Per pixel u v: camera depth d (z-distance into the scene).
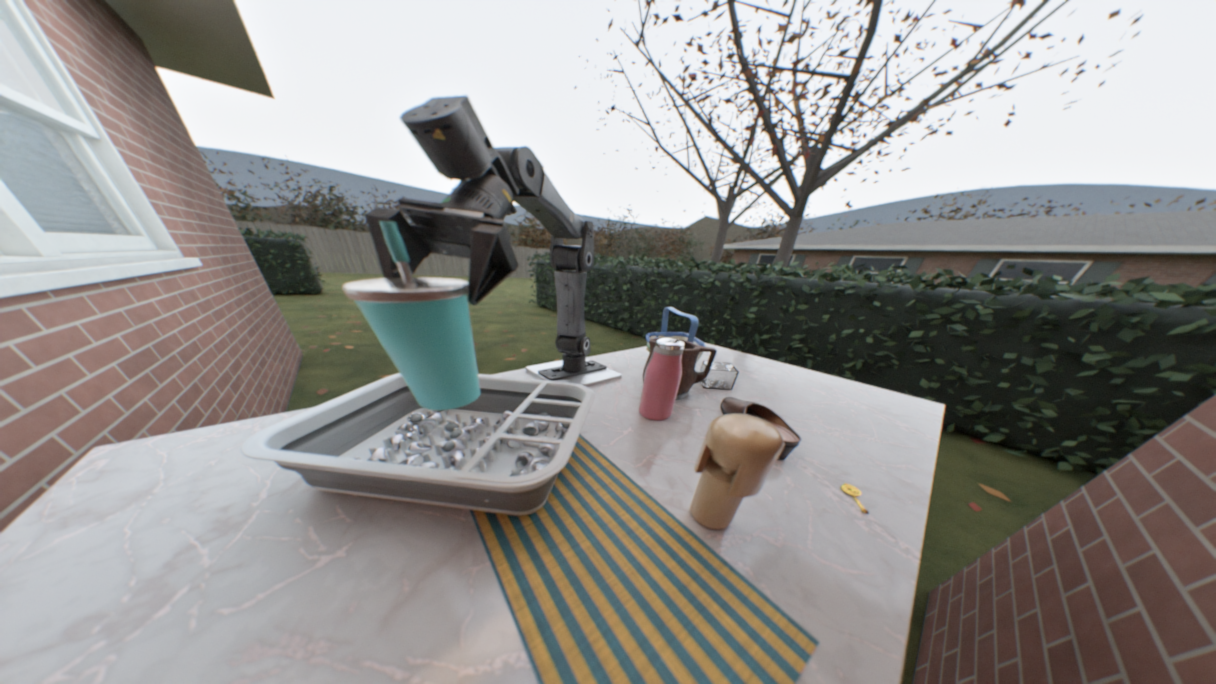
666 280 3.463
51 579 0.267
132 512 0.335
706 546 0.342
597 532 0.350
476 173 0.318
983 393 1.852
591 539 0.340
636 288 3.864
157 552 0.295
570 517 0.368
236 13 1.366
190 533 0.316
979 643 0.640
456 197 0.318
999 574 0.731
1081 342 1.539
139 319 0.855
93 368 0.665
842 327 2.307
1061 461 1.722
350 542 0.319
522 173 0.381
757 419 0.318
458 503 0.352
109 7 1.359
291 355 2.255
